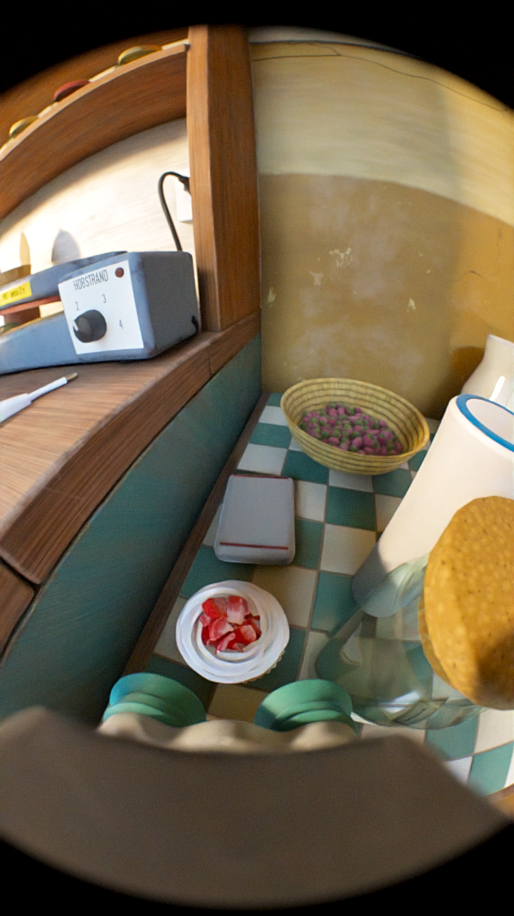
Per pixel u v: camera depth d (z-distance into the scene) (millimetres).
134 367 165
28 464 90
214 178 129
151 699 53
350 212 215
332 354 362
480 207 130
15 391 166
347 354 355
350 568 196
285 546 192
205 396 222
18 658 65
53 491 90
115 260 110
